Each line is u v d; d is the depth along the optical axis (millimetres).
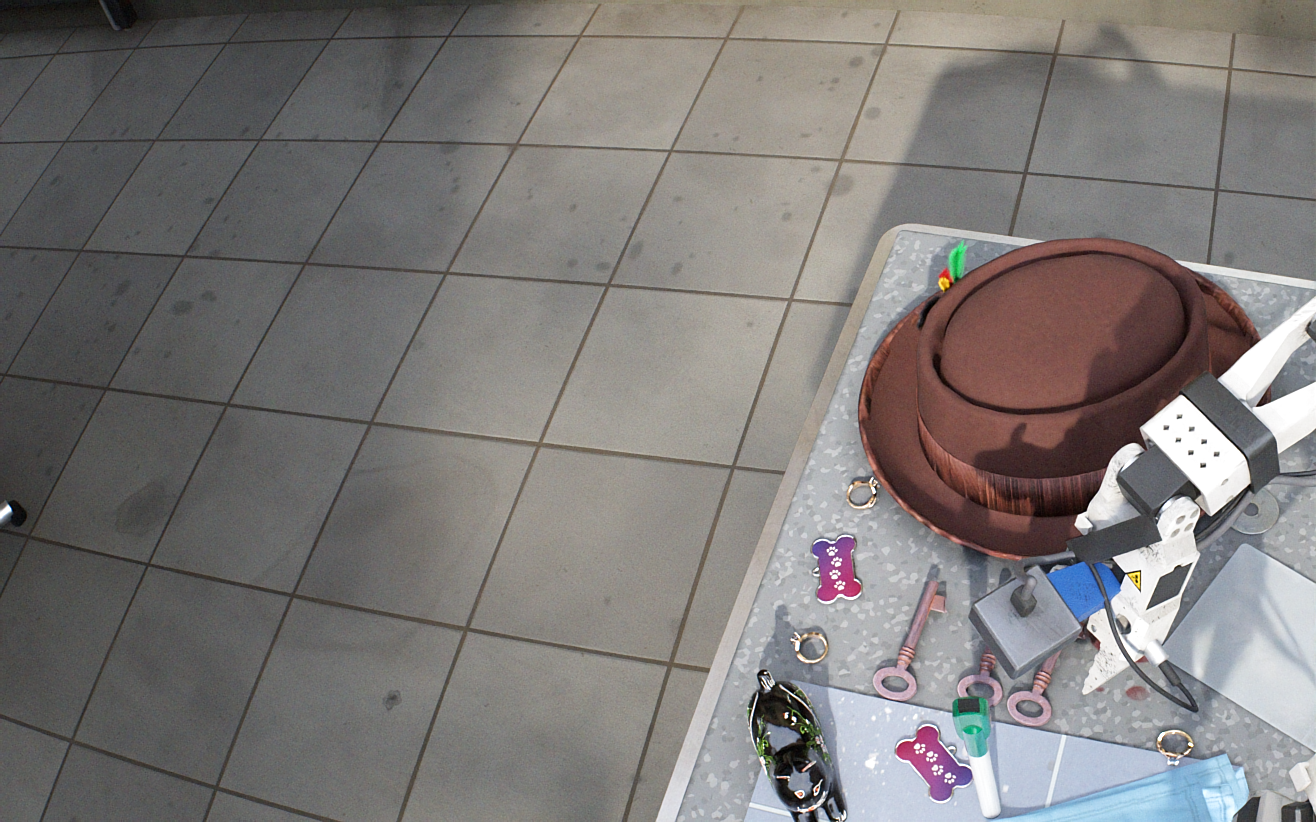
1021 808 817
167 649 1674
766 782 826
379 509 1814
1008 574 914
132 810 1529
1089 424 880
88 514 1805
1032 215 2121
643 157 2218
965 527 931
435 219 2149
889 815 814
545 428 1894
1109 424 887
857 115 2263
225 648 1678
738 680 869
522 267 2078
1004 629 704
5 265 2141
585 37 2419
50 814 1514
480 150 2245
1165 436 727
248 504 1818
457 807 1560
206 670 1657
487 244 2111
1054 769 832
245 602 1722
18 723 1591
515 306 2031
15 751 1565
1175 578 744
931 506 942
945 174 2176
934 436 924
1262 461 724
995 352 896
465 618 1715
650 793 1580
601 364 1961
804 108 2277
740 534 1792
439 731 1619
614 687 1661
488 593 1737
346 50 2445
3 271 2131
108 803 1532
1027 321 908
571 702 1647
